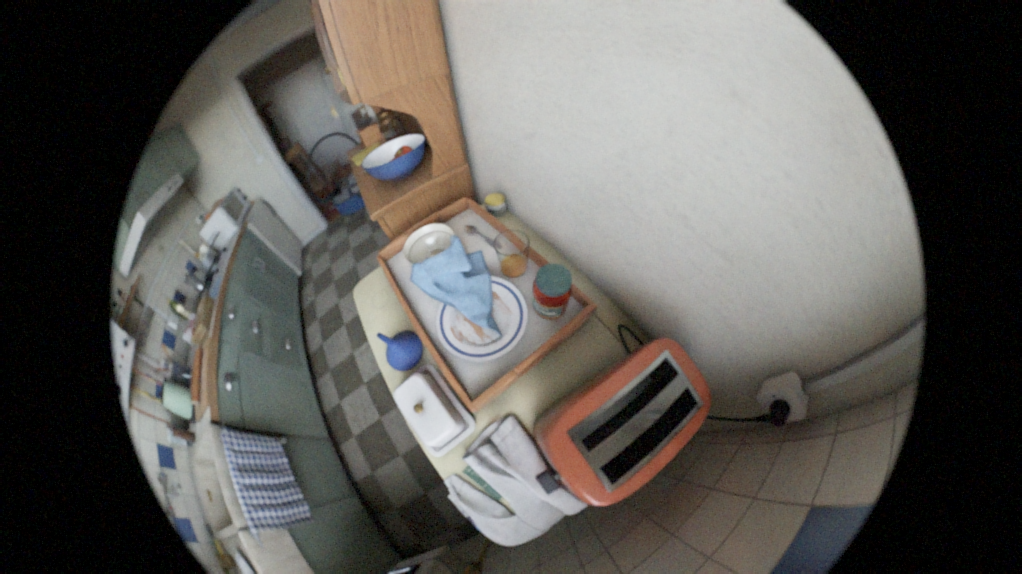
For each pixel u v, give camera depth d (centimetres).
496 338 46.9
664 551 19.6
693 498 27.1
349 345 130.2
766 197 13.5
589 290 55.1
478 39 25.7
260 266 97.5
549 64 23.1
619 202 34.3
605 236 42.6
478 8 17.9
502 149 50.2
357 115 208.4
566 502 31.7
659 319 42.4
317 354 127.3
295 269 150.1
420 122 46.1
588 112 26.2
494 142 50.5
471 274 53.7
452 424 37.4
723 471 26.4
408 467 97.2
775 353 20.2
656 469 21.5
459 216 65.0
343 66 21.1
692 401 25.8
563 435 24.8
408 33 22.6
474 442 40.7
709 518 19.1
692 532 19.2
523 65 26.2
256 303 83.4
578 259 55.4
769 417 18.7
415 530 79.3
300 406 86.2
